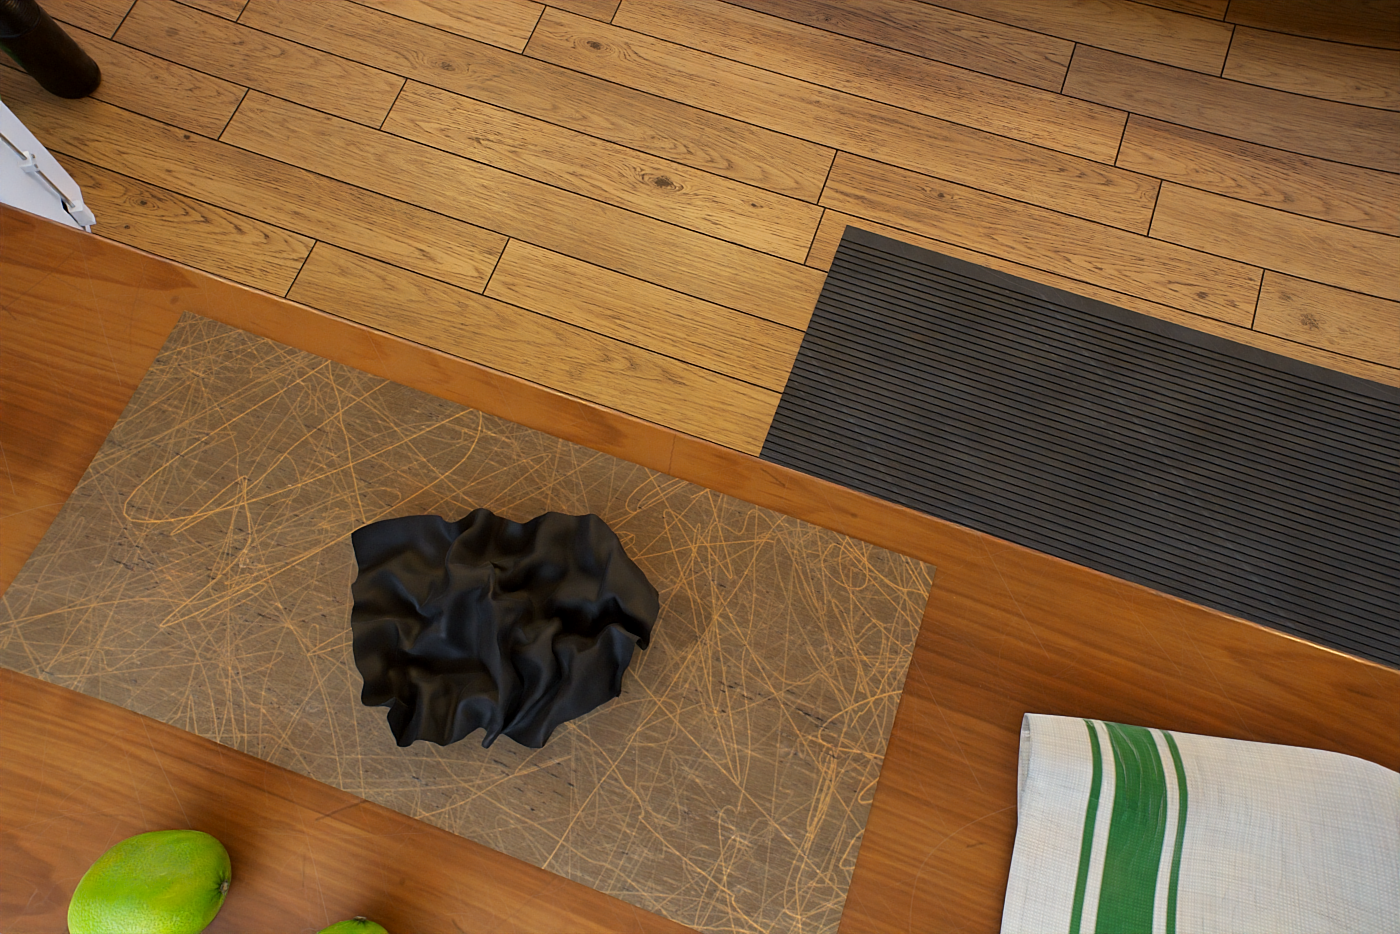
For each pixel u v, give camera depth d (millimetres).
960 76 1537
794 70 1543
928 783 434
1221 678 449
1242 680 449
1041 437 1331
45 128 1505
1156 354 1371
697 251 1437
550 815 429
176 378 500
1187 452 1322
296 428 491
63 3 1578
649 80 1538
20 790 437
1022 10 1578
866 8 1582
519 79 1539
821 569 465
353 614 449
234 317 513
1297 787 420
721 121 1512
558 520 469
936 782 435
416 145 1499
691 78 1539
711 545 469
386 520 461
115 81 1535
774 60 1549
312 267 1429
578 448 487
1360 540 1281
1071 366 1367
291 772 437
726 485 481
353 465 484
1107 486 1309
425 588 457
